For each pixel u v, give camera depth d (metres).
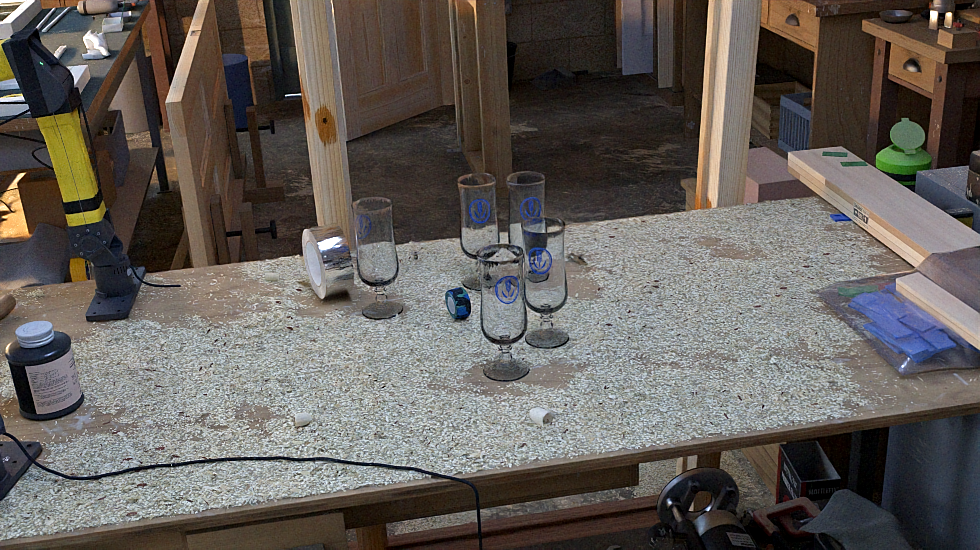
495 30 4.641
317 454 1.479
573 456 1.451
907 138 2.572
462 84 5.269
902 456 2.516
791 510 2.332
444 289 1.940
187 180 3.314
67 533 1.356
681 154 5.342
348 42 5.644
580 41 6.789
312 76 1.955
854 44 4.036
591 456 1.449
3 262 3.889
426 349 1.739
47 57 1.827
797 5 4.045
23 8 4.598
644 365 1.662
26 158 3.337
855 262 1.957
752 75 2.110
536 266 1.669
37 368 1.572
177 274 2.068
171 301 1.959
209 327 1.852
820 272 1.919
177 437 1.543
